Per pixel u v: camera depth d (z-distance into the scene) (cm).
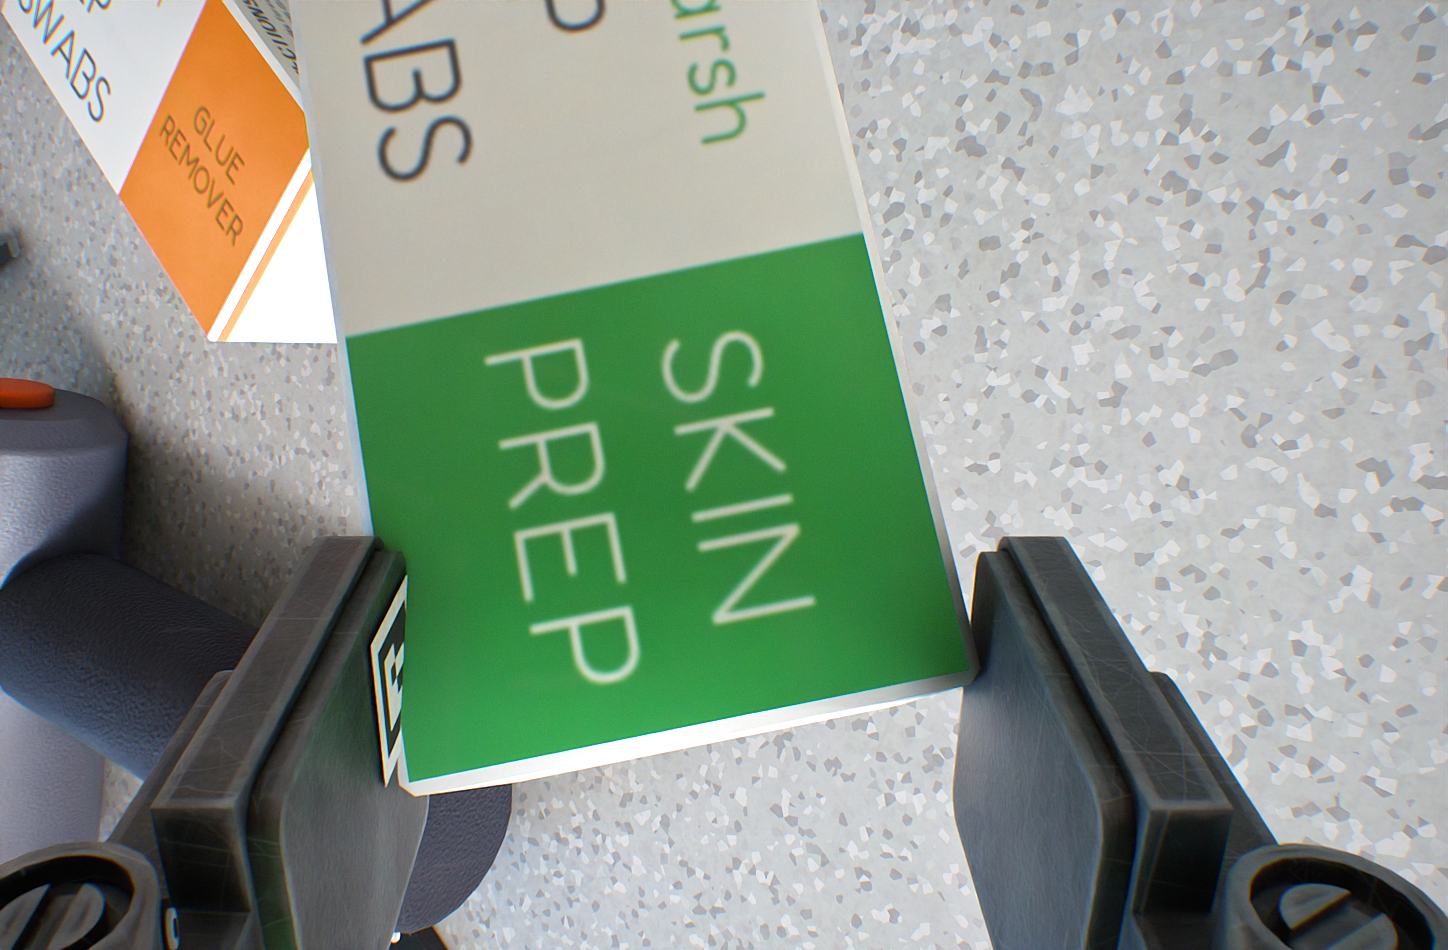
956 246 20.7
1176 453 18.9
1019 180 20.0
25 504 31.9
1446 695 17.1
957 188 20.6
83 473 32.8
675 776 25.1
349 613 9.8
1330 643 17.9
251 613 33.1
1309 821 18.2
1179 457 18.9
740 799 24.2
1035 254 19.9
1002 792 10.2
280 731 8.3
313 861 8.4
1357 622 17.7
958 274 20.7
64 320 37.4
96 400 35.4
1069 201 19.6
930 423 21.2
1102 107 19.2
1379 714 17.6
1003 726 10.2
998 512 20.7
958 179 20.6
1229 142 18.1
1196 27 18.3
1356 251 17.3
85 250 36.4
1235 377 18.4
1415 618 17.2
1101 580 19.7
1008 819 10.0
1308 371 17.8
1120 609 19.6
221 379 33.0
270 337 24.9
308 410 31.0
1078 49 19.3
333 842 8.9
